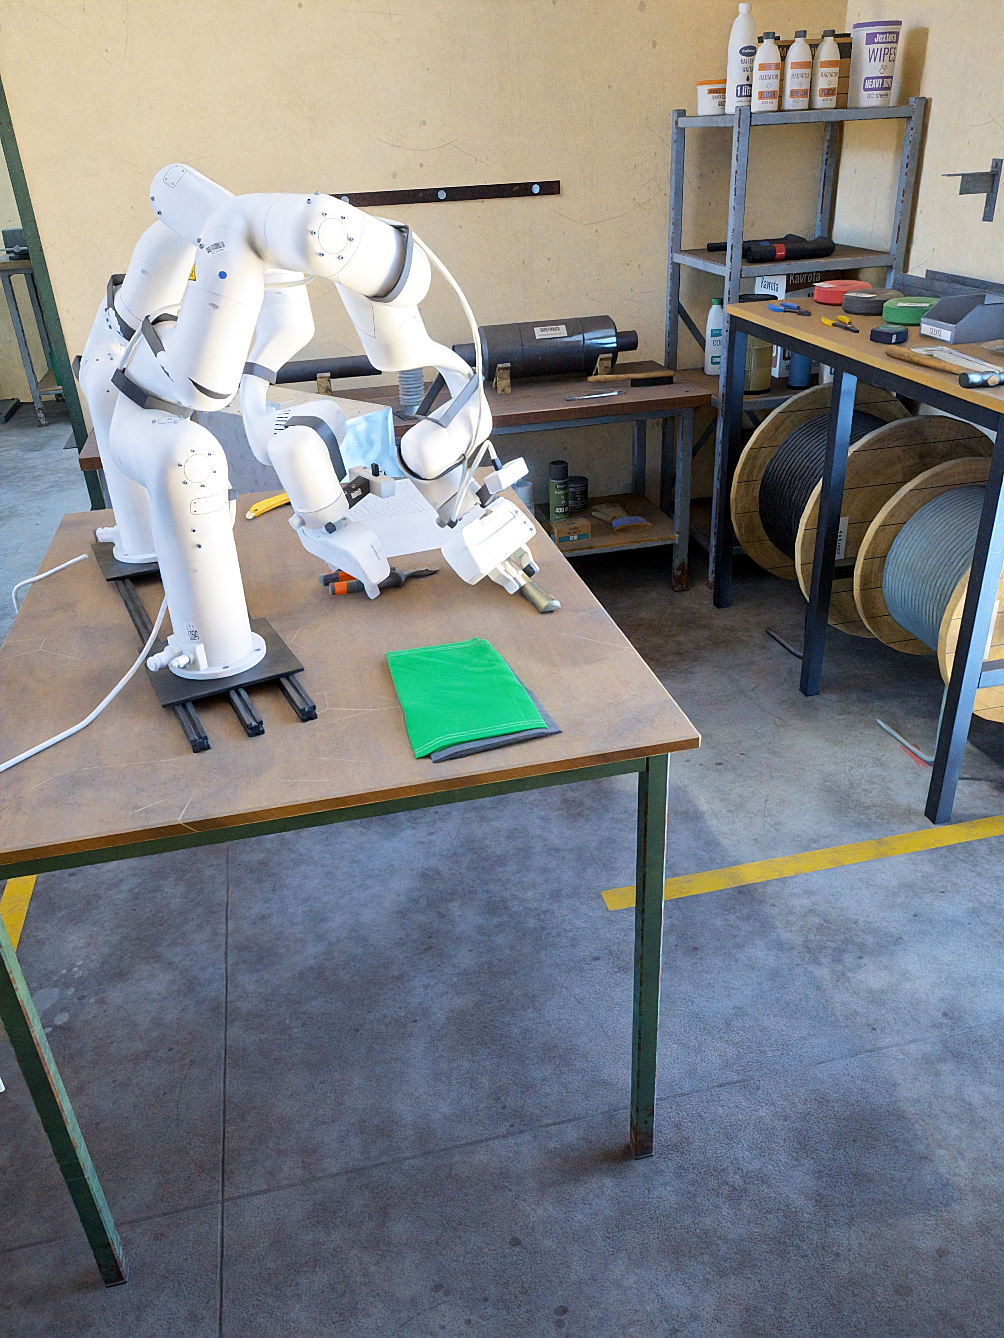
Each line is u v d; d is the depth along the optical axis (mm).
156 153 2919
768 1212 1469
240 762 1155
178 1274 1427
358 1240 1459
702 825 2272
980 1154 1534
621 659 1333
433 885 2133
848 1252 1412
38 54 2753
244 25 2827
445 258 3225
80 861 1091
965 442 2601
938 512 2366
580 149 3167
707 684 2830
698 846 2207
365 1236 1464
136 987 1914
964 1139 1558
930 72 2819
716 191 3317
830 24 3163
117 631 1478
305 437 1384
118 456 1223
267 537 1794
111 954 1995
